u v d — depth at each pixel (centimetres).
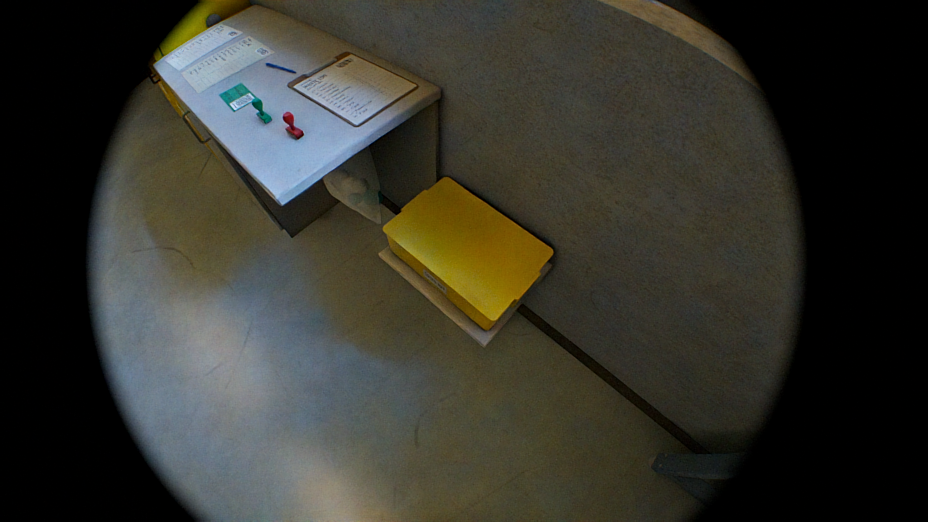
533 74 62.2
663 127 51.3
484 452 119.7
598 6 44.8
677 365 91.2
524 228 100.7
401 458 118.3
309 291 150.7
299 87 82.1
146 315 142.3
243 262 157.6
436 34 71.3
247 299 148.1
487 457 118.9
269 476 113.0
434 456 118.9
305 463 116.1
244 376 131.1
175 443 115.6
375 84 82.3
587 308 106.2
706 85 41.7
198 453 114.8
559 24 51.3
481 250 90.1
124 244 162.1
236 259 158.4
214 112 78.4
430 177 113.0
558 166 74.5
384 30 81.6
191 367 131.7
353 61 88.1
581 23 48.7
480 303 82.4
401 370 134.3
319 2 90.5
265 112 75.3
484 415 126.3
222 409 124.1
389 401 128.3
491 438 122.2
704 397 90.9
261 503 108.0
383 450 119.5
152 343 135.8
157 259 157.7
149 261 157.0
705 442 106.6
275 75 86.0
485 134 84.2
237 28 103.9
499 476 115.6
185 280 152.1
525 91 66.4
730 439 93.3
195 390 127.0
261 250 161.1
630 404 127.9
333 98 79.4
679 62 42.4
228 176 185.8
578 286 101.5
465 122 86.3
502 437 122.4
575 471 116.1
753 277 55.7
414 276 100.1
